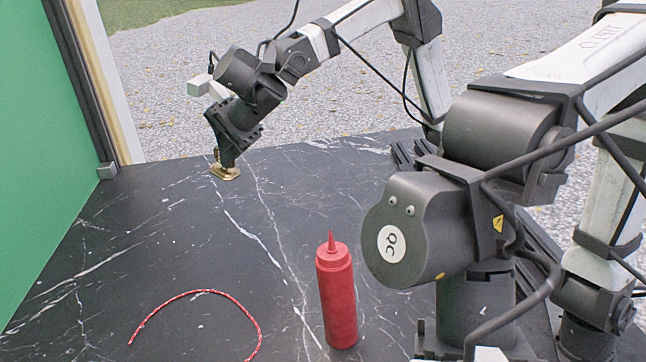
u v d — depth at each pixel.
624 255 0.517
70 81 1.221
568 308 0.576
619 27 0.382
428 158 0.349
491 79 0.344
